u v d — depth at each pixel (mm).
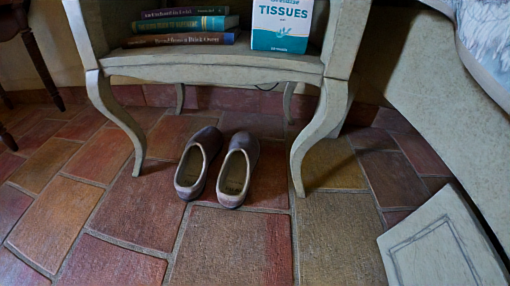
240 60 244
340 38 205
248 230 369
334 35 204
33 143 500
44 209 319
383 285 268
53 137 542
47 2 414
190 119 679
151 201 400
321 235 364
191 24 285
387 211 408
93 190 396
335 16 197
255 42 261
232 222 381
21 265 204
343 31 198
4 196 306
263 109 721
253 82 265
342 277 291
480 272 105
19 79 653
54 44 540
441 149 178
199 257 315
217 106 728
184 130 624
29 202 320
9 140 415
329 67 234
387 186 473
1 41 454
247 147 469
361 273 293
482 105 121
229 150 476
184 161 461
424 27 195
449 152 165
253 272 301
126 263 281
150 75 265
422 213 220
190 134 608
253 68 251
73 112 689
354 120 715
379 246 305
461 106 149
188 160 493
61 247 266
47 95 721
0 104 768
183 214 385
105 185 416
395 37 268
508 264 176
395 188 466
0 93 605
